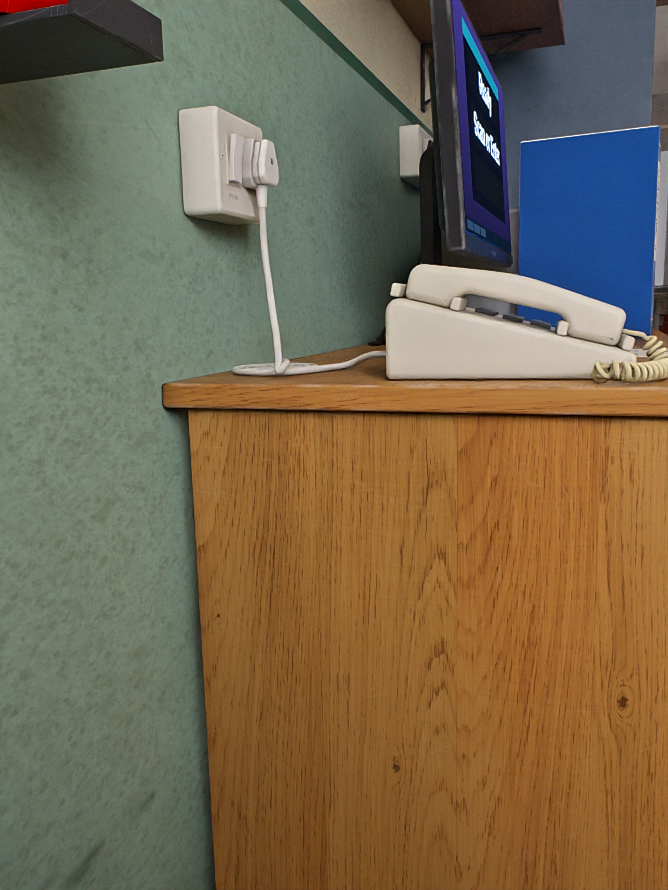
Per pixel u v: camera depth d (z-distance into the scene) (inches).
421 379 25.99
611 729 24.82
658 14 236.16
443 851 27.52
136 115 25.65
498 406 23.79
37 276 21.41
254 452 27.17
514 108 71.82
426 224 43.60
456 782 26.89
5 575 20.62
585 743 25.17
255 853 30.18
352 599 26.94
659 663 23.97
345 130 46.18
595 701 24.83
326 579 27.13
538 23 59.46
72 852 23.72
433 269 25.53
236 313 33.17
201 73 29.65
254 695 28.92
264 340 36.04
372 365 33.02
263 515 27.49
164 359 27.80
